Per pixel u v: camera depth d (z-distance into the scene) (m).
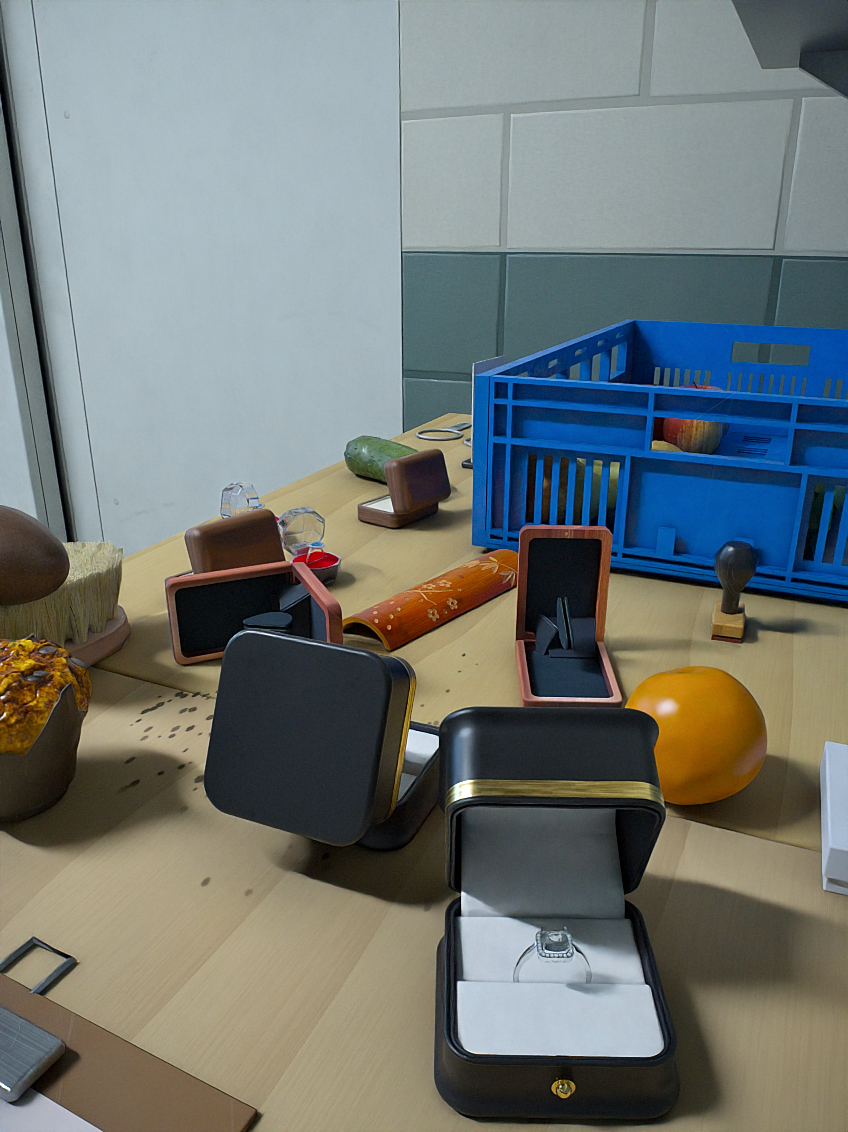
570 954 0.288
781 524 0.655
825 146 1.234
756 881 0.375
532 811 0.351
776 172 1.272
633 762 0.297
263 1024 0.306
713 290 1.365
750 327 1.143
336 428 1.744
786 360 1.354
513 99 1.393
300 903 0.364
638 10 1.275
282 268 1.674
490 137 1.428
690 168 1.319
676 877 0.378
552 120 1.379
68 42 1.704
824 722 0.499
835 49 0.933
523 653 0.564
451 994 0.291
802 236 1.286
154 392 1.911
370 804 0.347
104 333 1.915
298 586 0.573
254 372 1.782
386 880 0.377
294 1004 0.315
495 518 0.756
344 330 1.663
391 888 0.372
